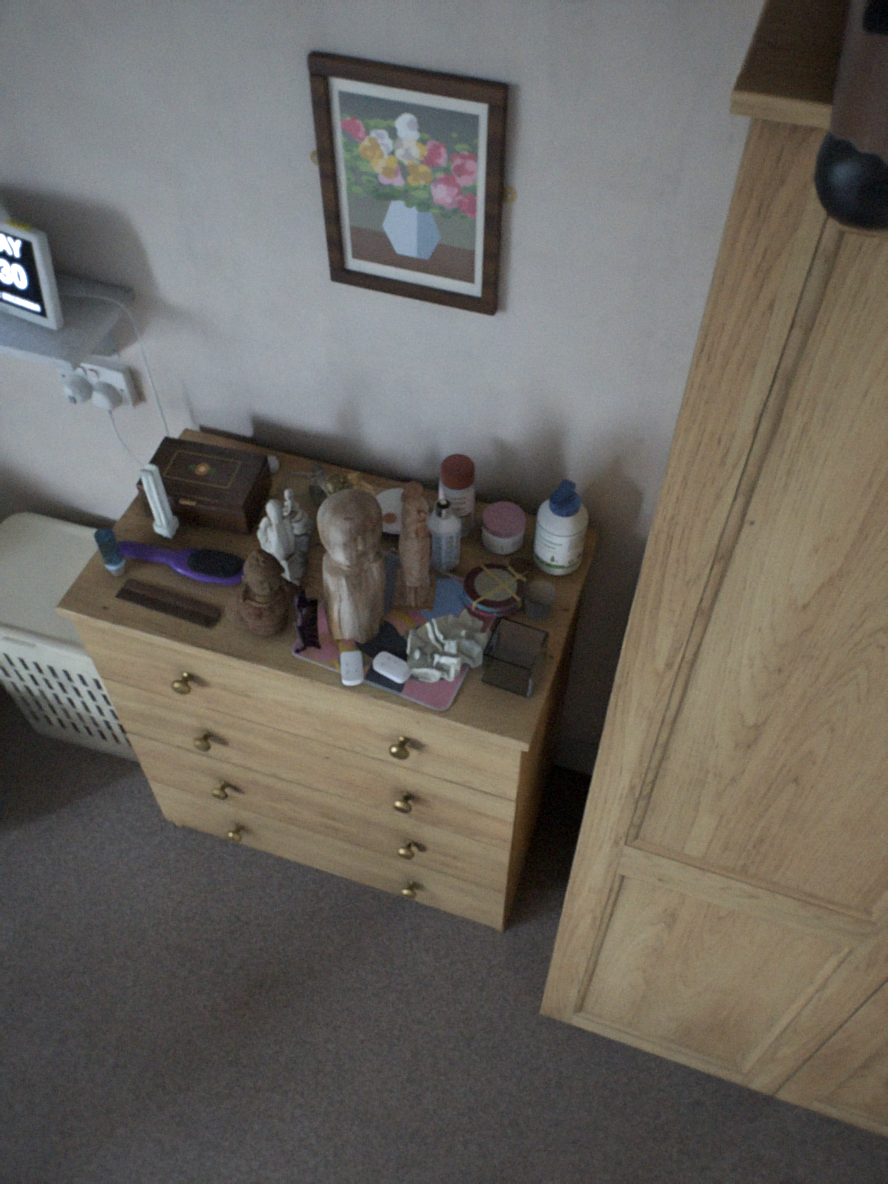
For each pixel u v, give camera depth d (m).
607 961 1.785
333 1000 2.167
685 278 1.418
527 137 1.341
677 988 1.771
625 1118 2.034
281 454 1.929
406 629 1.680
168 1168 1.985
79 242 1.734
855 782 1.156
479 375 1.663
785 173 0.668
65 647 2.095
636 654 1.097
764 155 0.664
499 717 1.581
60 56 1.480
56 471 2.265
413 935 2.247
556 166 1.357
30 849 2.372
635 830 1.396
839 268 0.713
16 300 1.691
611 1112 2.040
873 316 0.731
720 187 1.309
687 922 1.566
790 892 1.383
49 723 2.479
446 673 1.613
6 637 2.115
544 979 2.192
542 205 1.405
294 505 1.749
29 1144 2.011
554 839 2.380
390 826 1.971
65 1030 2.136
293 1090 2.065
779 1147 2.004
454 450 1.811
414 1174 1.977
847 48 0.499
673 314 1.465
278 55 1.370
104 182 1.622
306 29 1.331
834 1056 1.745
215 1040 2.122
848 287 0.721
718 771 1.230
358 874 2.211
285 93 1.407
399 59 1.320
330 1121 2.031
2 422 2.192
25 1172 1.983
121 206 1.647
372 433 1.846
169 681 1.808
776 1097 2.057
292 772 1.931
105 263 1.751
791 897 1.388
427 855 2.016
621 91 1.260
